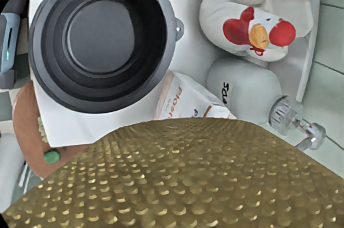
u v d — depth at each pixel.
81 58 0.174
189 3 0.192
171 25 0.150
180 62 0.226
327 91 0.203
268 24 0.128
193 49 0.223
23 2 0.475
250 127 0.104
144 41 0.186
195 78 0.244
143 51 0.188
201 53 0.230
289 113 0.152
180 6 0.190
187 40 0.215
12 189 0.638
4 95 0.693
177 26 0.152
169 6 0.140
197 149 0.073
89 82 0.177
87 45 0.170
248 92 0.181
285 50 0.172
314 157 0.231
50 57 0.132
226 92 0.206
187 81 0.188
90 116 0.213
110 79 0.188
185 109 0.172
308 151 0.243
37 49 0.110
